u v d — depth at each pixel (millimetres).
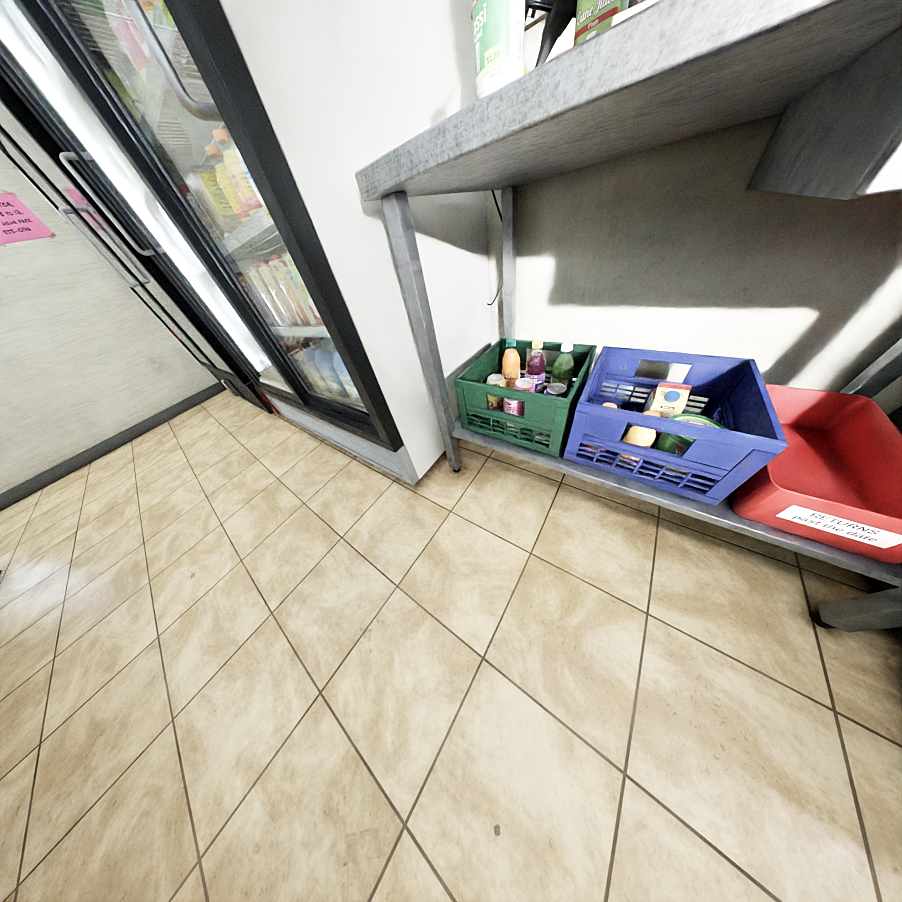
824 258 490
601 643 521
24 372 1476
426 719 488
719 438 391
